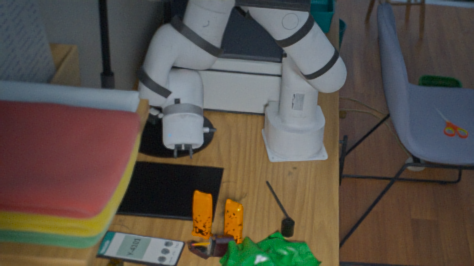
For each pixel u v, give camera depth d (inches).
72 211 28.56
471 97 109.27
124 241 59.50
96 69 64.03
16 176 29.43
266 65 72.71
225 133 73.18
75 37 57.15
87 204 28.31
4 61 41.50
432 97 108.66
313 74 61.71
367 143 130.03
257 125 74.76
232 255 57.27
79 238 29.36
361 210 115.46
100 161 30.79
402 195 119.29
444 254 109.11
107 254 58.21
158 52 59.10
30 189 28.58
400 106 93.15
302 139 69.31
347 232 111.13
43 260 29.31
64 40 54.53
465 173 125.46
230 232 59.54
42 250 29.58
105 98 36.88
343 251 107.79
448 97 109.00
